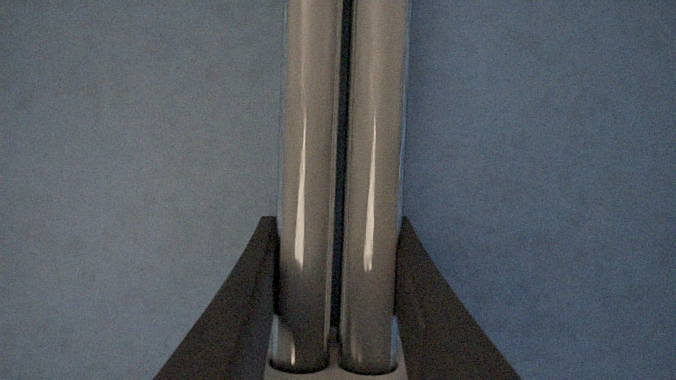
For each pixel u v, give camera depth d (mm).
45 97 123
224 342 70
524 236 130
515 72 126
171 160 125
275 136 125
